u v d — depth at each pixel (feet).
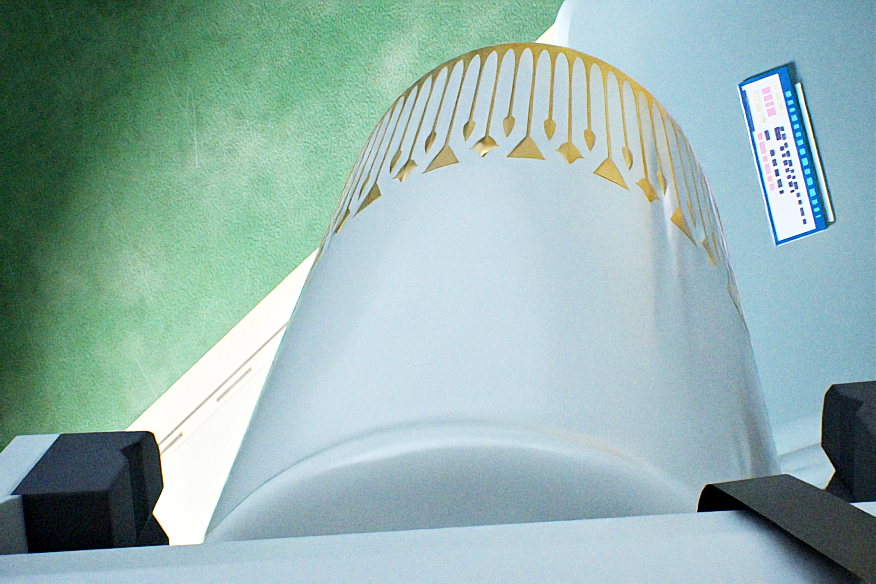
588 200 0.462
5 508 0.350
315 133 1.602
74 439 0.395
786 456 1.026
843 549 0.196
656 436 0.365
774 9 1.063
